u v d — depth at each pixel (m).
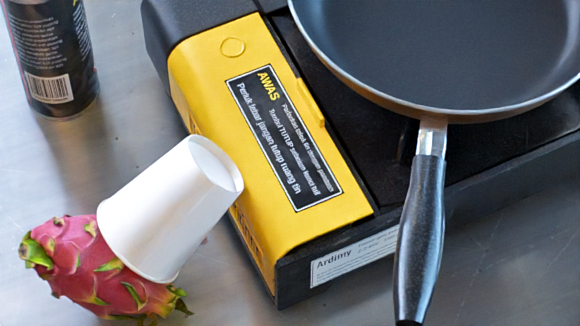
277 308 0.954
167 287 0.933
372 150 0.961
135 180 0.926
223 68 0.982
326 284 0.959
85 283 0.914
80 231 0.918
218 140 0.957
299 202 0.918
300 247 0.914
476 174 0.951
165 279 0.933
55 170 1.046
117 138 1.064
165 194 0.900
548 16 0.992
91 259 0.912
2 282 0.989
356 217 0.912
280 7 1.027
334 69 0.908
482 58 0.968
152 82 1.095
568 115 0.981
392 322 0.975
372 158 0.957
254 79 0.977
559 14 0.993
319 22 0.981
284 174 0.931
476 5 0.997
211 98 0.970
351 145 0.960
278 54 0.990
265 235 0.916
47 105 1.052
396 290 0.787
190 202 0.897
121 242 0.910
